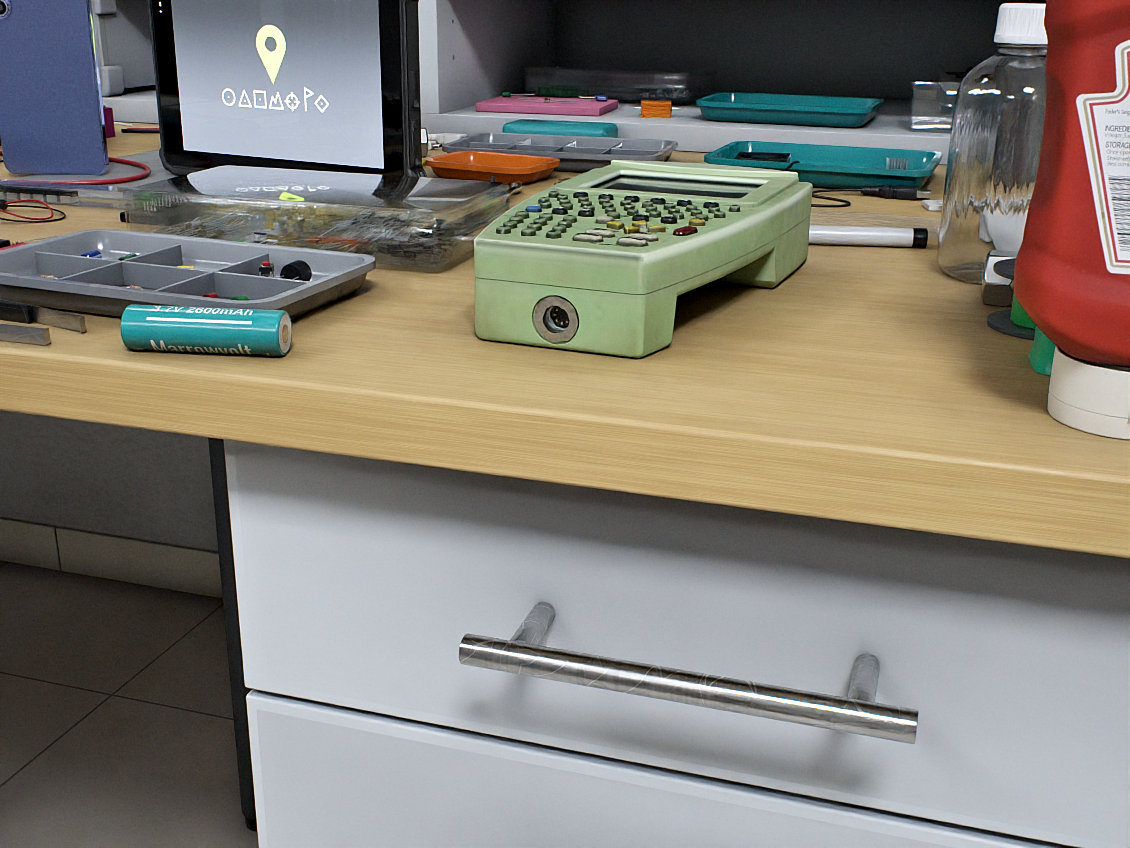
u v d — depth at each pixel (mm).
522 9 1339
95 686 1663
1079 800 465
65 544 1957
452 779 551
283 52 852
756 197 602
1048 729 460
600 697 514
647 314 499
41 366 506
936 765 478
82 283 548
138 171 946
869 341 534
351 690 552
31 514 1971
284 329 500
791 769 498
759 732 497
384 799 566
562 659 464
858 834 498
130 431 1860
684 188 646
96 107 907
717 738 504
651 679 454
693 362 502
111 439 1875
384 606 532
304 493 526
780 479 426
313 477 522
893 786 487
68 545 1956
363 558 528
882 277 648
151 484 1880
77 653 1742
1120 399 419
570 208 576
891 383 479
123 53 1292
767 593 477
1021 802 472
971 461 405
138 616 1844
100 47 1259
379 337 531
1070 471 397
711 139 1092
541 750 534
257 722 575
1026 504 403
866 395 465
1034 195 432
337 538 529
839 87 1382
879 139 1050
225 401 485
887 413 446
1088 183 401
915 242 715
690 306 587
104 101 1262
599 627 504
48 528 1957
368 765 563
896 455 412
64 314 535
